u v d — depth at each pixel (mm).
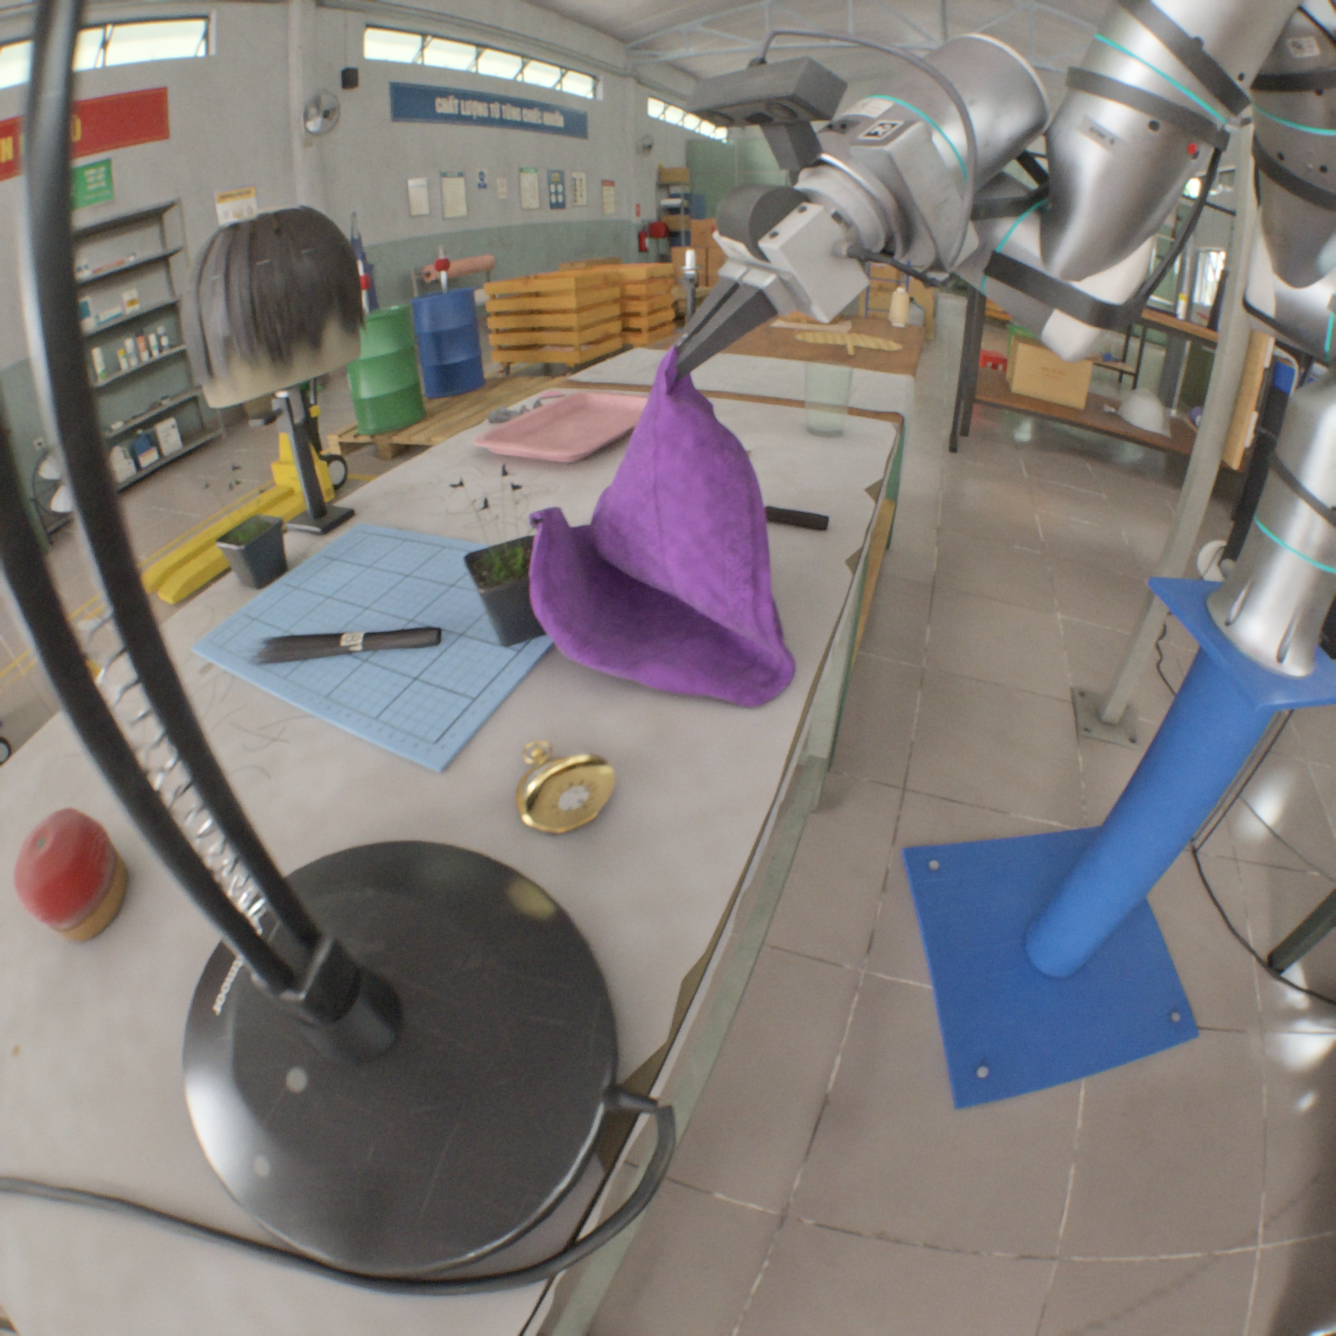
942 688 1485
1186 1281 370
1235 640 480
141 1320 71
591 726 351
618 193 8859
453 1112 161
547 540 372
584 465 670
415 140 4929
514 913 233
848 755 1324
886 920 1003
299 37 3014
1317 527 374
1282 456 400
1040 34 5875
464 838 289
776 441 723
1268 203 275
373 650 403
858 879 1076
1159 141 219
